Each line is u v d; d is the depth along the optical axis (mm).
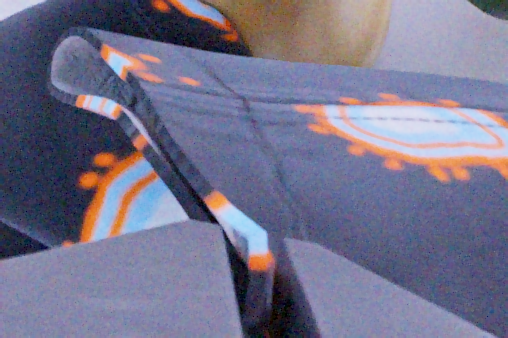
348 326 98
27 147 222
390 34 285
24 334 79
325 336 94
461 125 192
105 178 219
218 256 113
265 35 249
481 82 223
